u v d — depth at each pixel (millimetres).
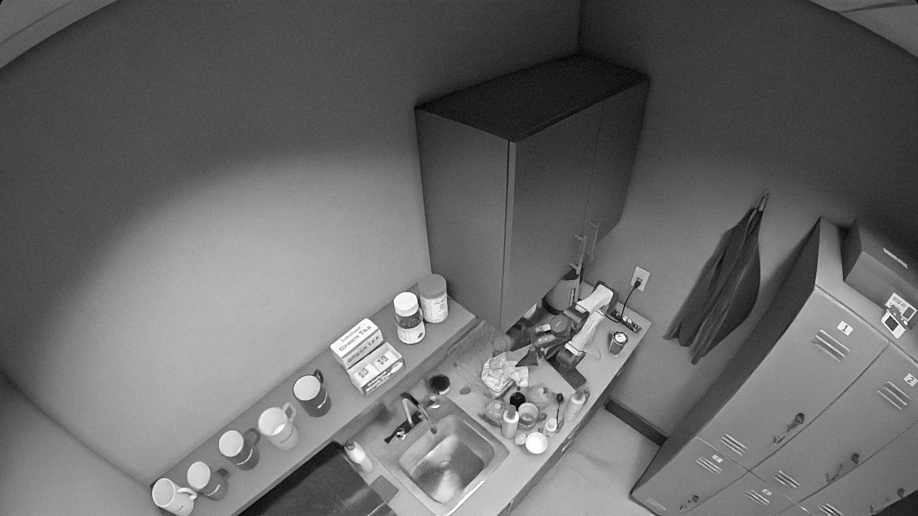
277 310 979
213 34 534
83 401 614
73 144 430
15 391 446
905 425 622
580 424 1640
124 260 605
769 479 1165
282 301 978
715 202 1309
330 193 932
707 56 1024
